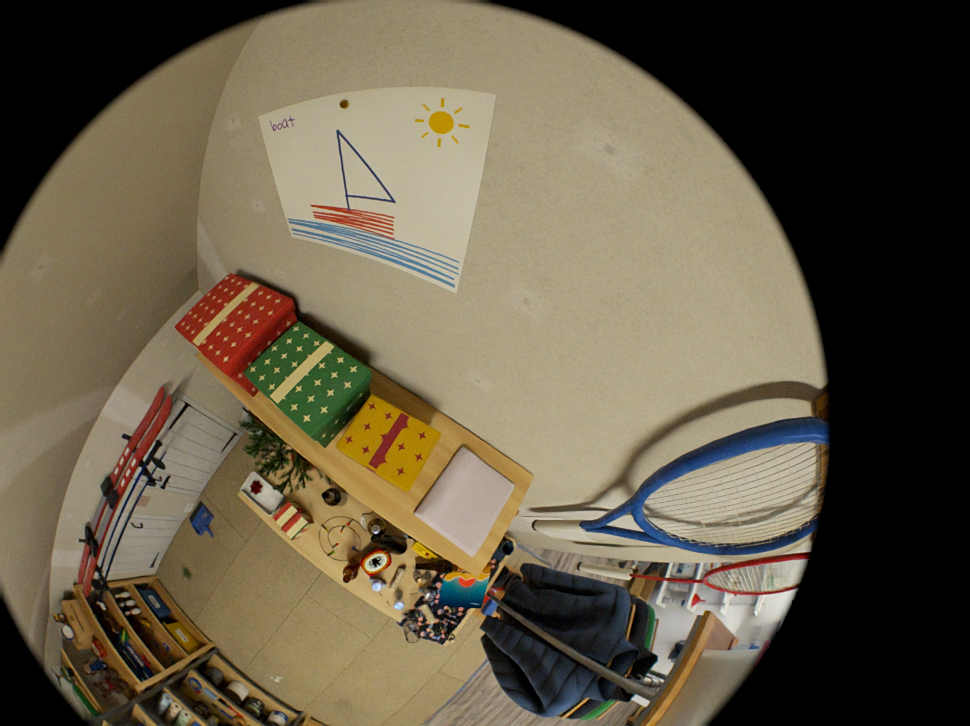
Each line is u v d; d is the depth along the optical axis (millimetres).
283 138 135
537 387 268
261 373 377
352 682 1273
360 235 229
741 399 76
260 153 160
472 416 420
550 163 83
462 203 145
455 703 1208
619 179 62
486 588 945
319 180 180
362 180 164
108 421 716
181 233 348
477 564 384
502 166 104
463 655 1387
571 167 77
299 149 147
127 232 176
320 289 369
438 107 78
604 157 57
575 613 538
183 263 502
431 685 1285
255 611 1423
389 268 255
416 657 1381
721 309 62
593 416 238
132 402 828
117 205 106
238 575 1509
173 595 1348
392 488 423
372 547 995
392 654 1385
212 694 760
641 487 198
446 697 1236
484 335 259
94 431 644
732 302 50
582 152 63
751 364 55
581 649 400
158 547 1367
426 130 100
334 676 1284
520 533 896
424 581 954
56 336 146
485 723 1096
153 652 816
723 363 81
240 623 1368
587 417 246
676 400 140
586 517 432
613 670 273
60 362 195
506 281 187
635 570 1555
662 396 152
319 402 364
